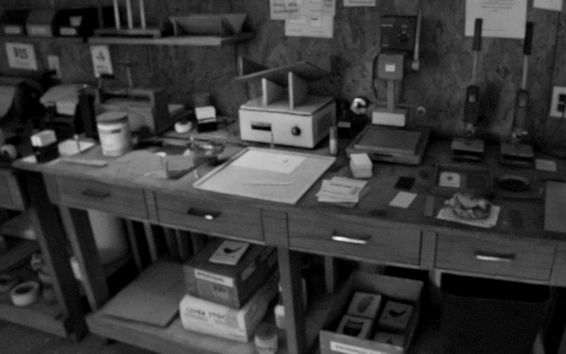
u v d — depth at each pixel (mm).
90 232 1671
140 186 1308
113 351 1766
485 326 1417
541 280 1211
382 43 1566
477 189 1299
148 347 1672
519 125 1516
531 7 1576
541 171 1503
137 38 1651
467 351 1475
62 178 1456
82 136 1669
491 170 1432
